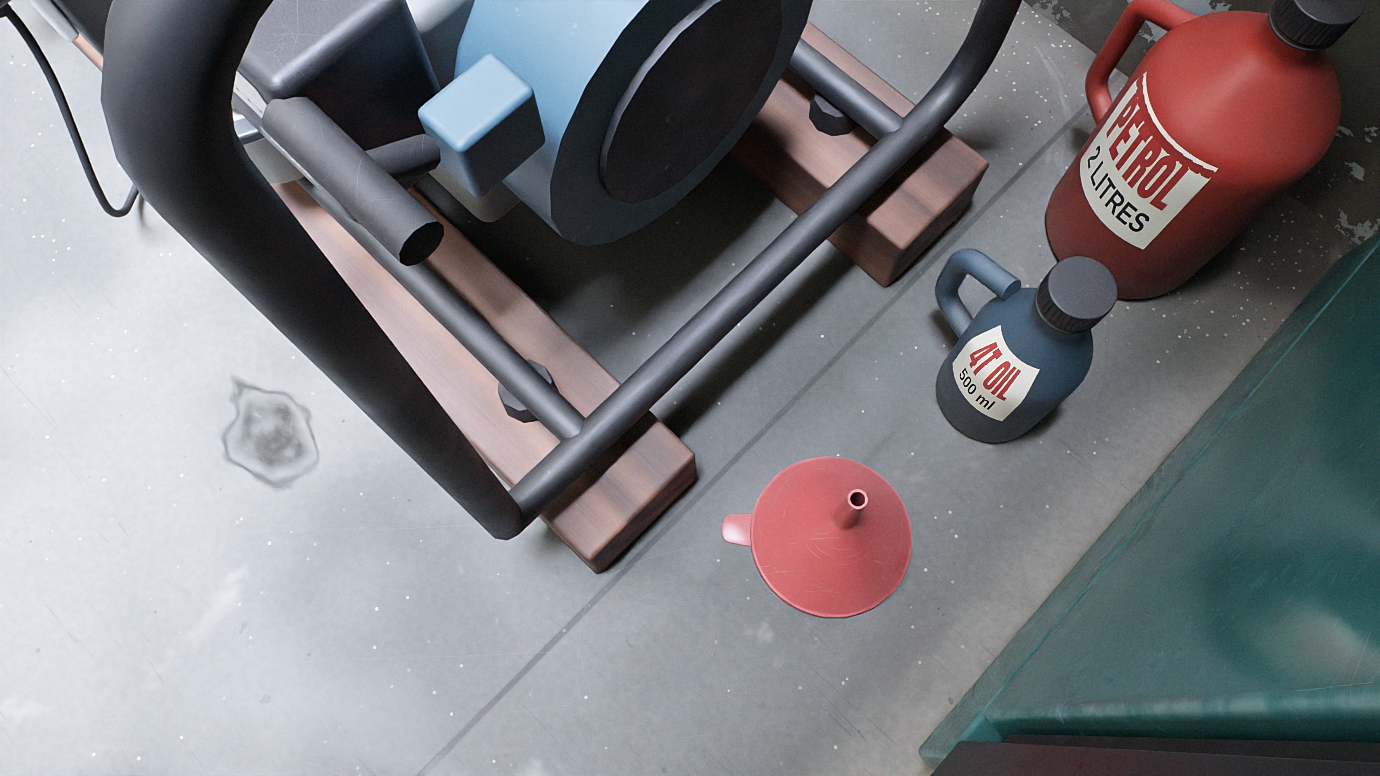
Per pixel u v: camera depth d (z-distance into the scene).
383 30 0.407
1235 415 0.622
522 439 0.669
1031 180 0.809
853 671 0.688
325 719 0.680
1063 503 0.725
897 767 0.668
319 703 0.683
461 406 0.676
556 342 0.691
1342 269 0.701
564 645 0.694
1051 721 0.469
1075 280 0.571
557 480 0.619
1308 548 0.353
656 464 0.663
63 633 0.698
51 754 0.673
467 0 0.479
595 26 0.459
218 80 0.202
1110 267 0.737
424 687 0.686
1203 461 0.597
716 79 0.552
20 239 0.796
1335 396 0.472
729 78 0.564
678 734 0.676
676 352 0.643
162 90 0.197
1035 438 0.740
